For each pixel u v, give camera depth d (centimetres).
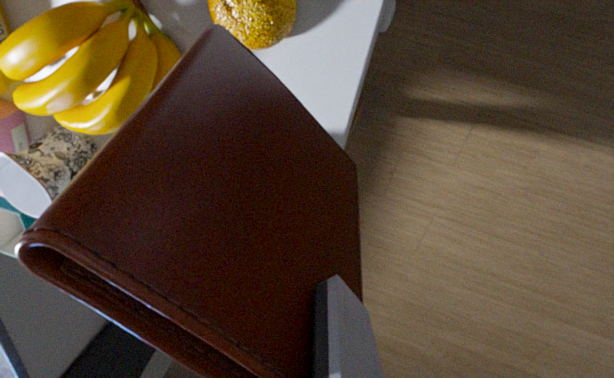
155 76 40.1
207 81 14.9
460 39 102.7
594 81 99.0
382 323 173.4
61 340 112.1
